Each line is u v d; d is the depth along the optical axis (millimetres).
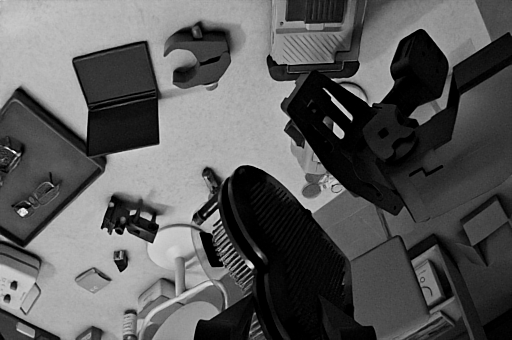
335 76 644
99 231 848
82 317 1057
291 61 621
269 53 642
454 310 2149
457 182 259
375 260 1227
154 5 568
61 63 601
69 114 661
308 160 472
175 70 639
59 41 578
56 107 649
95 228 841
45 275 925
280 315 266
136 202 808
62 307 1018
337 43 610
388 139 295
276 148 766
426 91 352
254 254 305
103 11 561
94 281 942
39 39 570
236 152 760
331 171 386
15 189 737
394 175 276
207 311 780
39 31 562
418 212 284
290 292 289
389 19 625
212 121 710
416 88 349
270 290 274
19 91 612
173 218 850
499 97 223
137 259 921
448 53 675
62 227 828
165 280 976
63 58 597
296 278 299
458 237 2424
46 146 686
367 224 2199
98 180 760
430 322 2168
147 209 824
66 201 764
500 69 217
